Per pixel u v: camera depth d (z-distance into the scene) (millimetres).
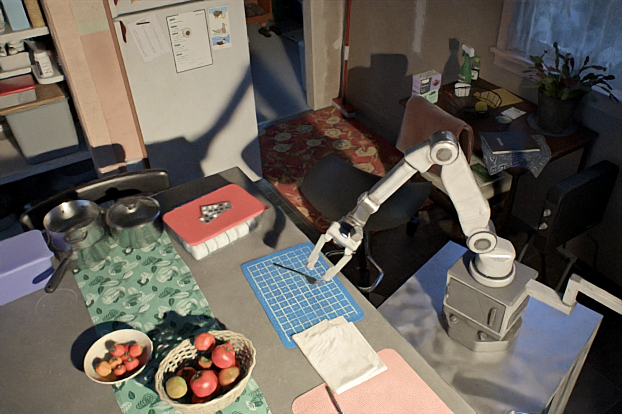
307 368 1393
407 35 3570
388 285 2875
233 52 3021
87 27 2244
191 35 2842
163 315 1541
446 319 1654
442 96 2957
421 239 3159
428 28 3382
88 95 2364
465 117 2689
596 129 2644
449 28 3232
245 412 1297
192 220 1734
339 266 1400
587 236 2909
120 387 1358
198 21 2825
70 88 2379
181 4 2749
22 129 2447
